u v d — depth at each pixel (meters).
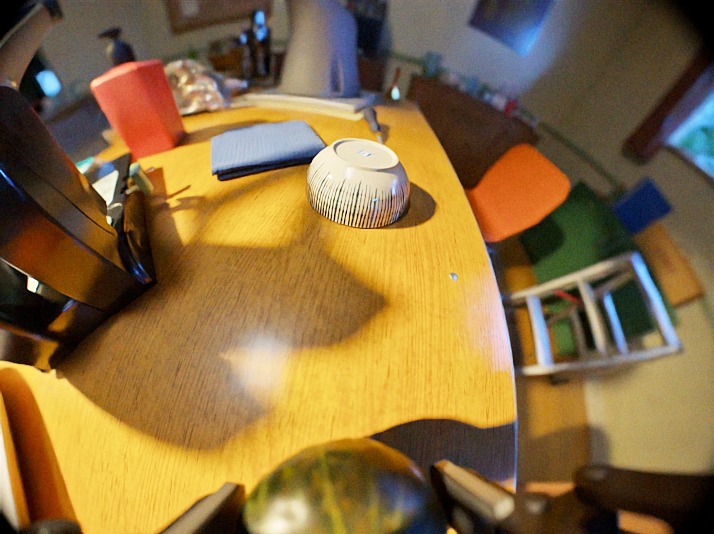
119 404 0.053
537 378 0.777
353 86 0.352
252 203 0.146
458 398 0.091
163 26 0.604
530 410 0.675
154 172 0.156
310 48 0.254
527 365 0.816
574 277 0.538
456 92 0.969
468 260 0.152
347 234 0.143
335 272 0.124
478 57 0.912
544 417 0.651
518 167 0.589
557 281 0.606
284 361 0.090
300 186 0.166
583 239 0.804
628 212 0.519
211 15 0.671
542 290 0.667
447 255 0.150
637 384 0.406
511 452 0.073
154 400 0.062
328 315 0.108
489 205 0.736
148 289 0.088
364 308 0.114
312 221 0.144
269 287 0.110
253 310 0.101
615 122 0.564
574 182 1.077
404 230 0.156
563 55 0.583
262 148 0.183
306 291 0.113
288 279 0.115
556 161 1.254
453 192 0.212
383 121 0.333
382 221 0.147
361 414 0.082
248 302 0.103
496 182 0.696
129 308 0.082
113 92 0.084
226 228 0.128
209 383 0.076
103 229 0.059
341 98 0.354
